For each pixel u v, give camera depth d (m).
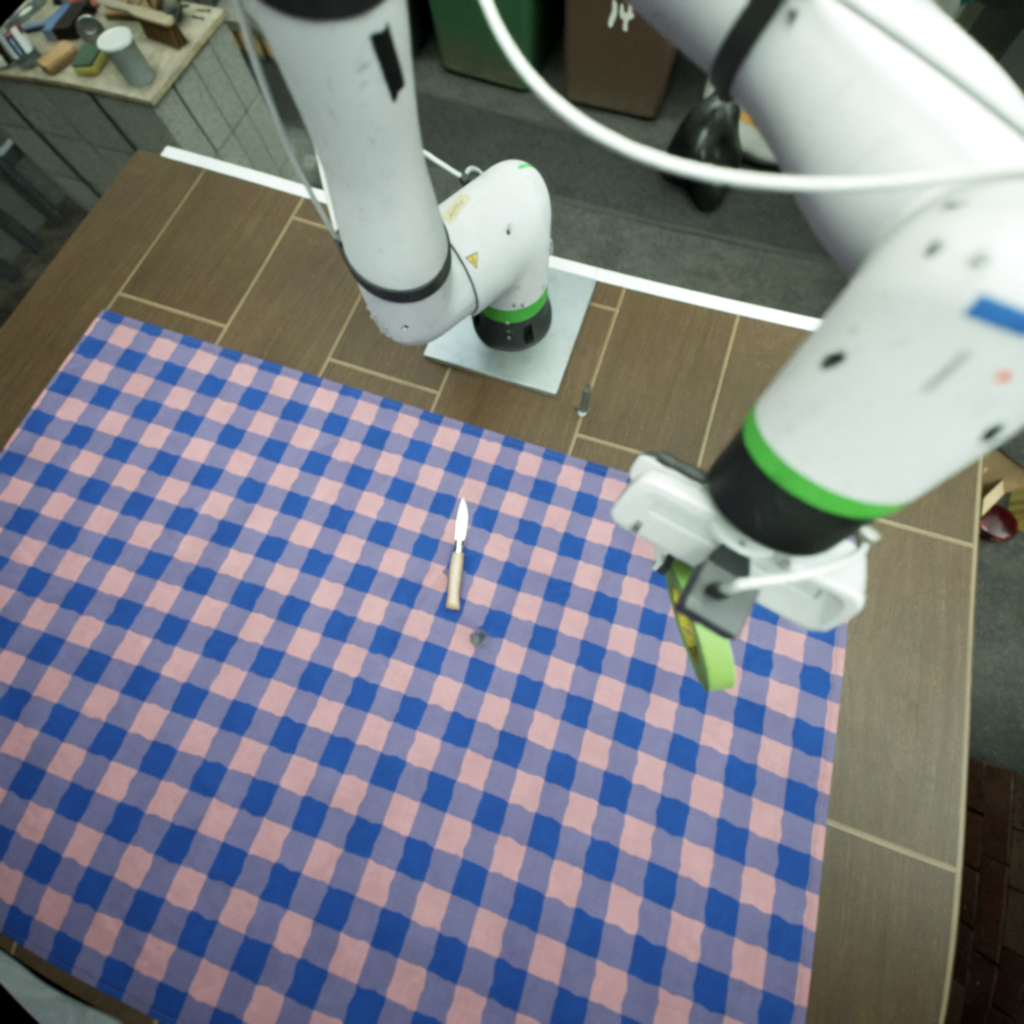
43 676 0.684
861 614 0.699
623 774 0.638
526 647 0.686
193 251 0.908
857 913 0.596
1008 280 0.173
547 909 0.597
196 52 1.379
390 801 0.632
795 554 0.303
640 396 0.812
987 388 0.193
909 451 0.223
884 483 0.240
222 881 0.610
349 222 0.452
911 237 0.209
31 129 1.586
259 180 0.964
